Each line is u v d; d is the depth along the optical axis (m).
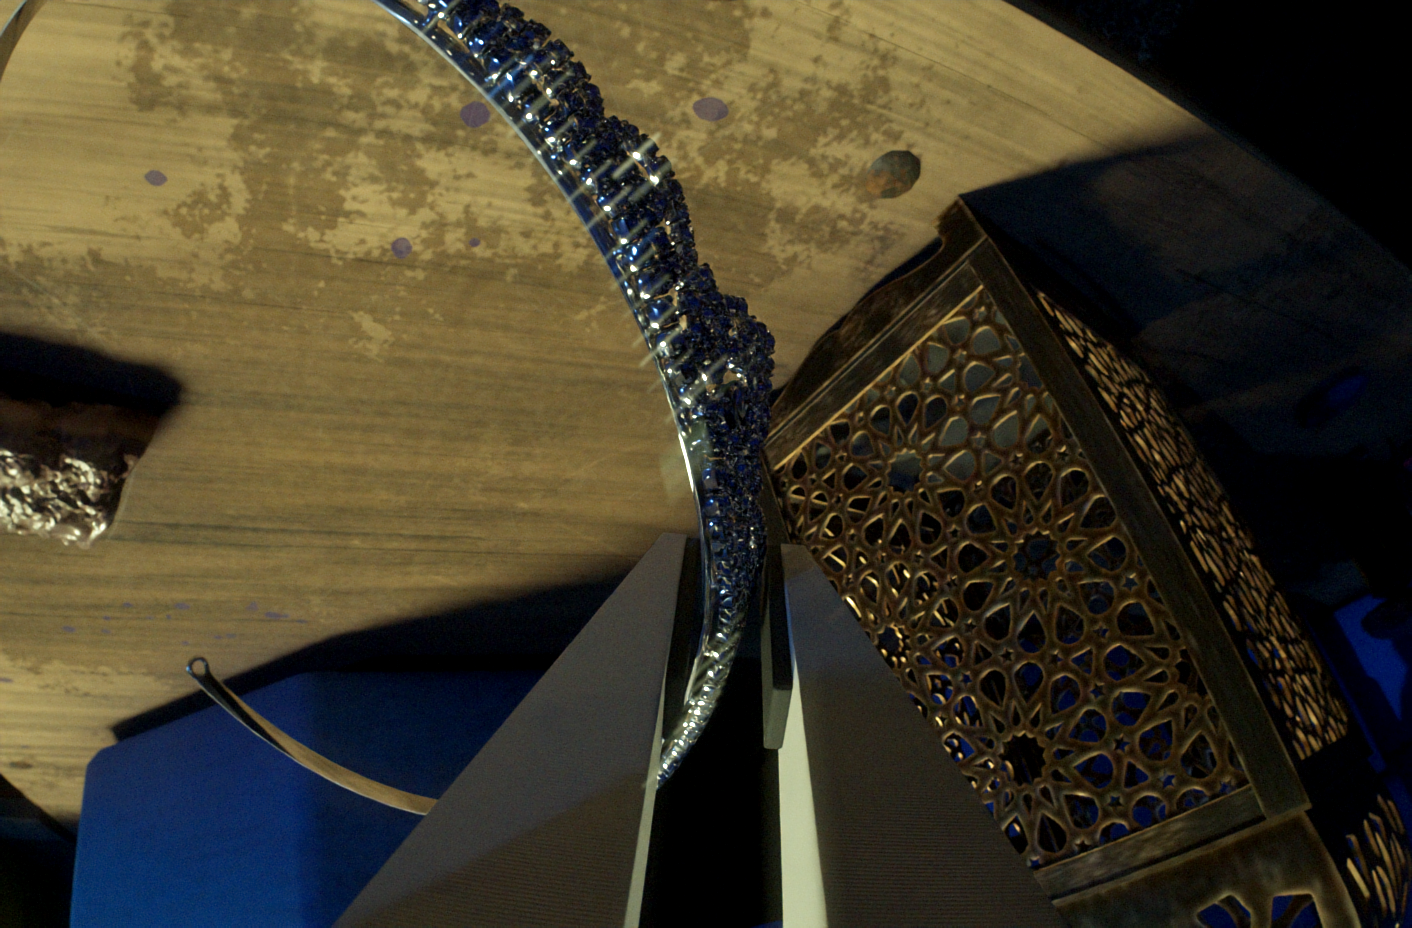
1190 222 0.237
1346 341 0.331
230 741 0.315
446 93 0.152
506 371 0.225
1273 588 0.203
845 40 0.163
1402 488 0.578
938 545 0.195
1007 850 0.054
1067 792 0.154
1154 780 0.140
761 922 0.796
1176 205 0.229
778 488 0.244
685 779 0.689
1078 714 0.156
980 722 0.251
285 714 0.311
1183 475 0.198
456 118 0.158
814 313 0.236
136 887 0.293
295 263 0.175
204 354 0.189
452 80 0.150
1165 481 0.178
